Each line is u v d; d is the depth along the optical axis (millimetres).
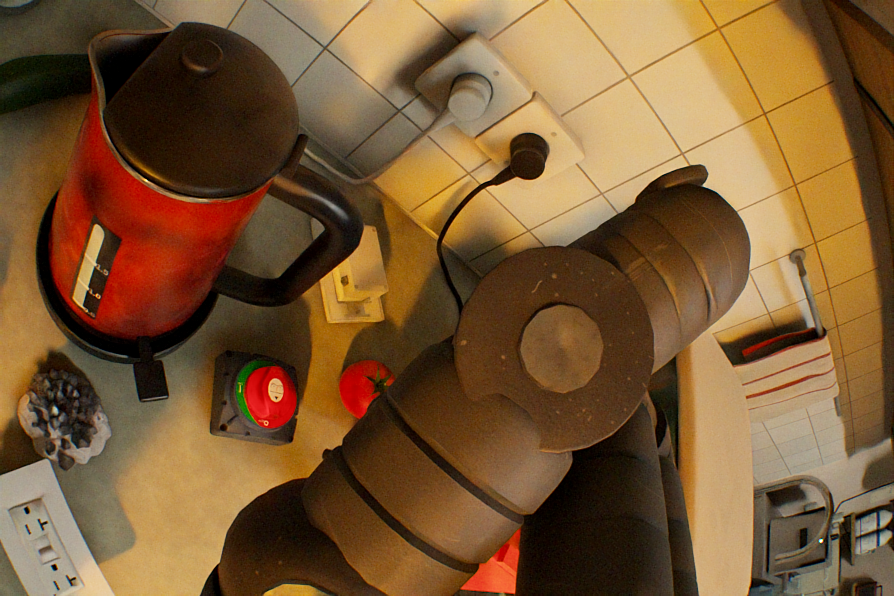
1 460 220
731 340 696
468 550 51
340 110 521
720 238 57
